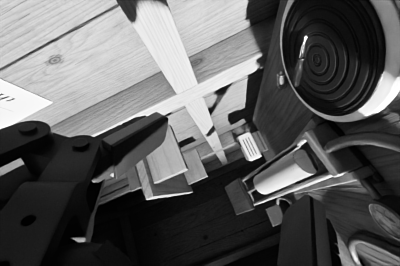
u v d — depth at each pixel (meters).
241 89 0.534
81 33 0.231
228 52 0.322
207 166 1.415
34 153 0.060
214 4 0.265
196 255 1.324
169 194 0.435
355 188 0.239
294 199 0.547
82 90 0.313
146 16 0.179
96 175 0.069
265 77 0.353
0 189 0.062
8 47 0.214
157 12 0.180
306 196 0.079
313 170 0.236
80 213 0.052
